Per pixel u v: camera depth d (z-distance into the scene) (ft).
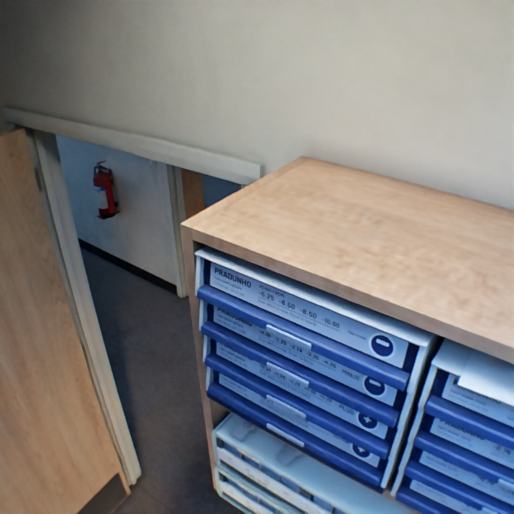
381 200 2.238
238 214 2.137
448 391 1.613
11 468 5.574
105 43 3.358
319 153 2.689
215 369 2.328
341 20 2.252
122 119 3.617
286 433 2.214
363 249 1.863
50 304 5.572
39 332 5.523
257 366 2.211
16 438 5.555
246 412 2.340
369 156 2.505
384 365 1.703
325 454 2.102
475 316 1.493
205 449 9.013
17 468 5.665
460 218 2.075
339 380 1.904
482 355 1.599
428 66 2.101
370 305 1.637
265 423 2.280
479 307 1.532
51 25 3.660
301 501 2.420
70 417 6.340
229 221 2.082
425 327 1.534
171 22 2.901
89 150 12.971
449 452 1.668
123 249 14.100
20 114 4.500
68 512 6.749
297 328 1.894
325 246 1.888
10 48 4.200
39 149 4.975
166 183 11.459
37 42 3.883
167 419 9.652
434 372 1.604
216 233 1.993
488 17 1.838
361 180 2.443
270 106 2.746
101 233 14.506
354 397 1.845
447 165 2.261
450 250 1.844
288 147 2.800
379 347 1.705
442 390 1.629
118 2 3.095
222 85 2.888
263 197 2.283
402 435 1.826
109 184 12.608
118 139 3.681
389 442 1.885
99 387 6.930
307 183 2.417
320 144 2.658
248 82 2.762
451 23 1.946
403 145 2.359
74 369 6.195
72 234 5.749
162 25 2.956
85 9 3.327
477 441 1.628
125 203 12.985
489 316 1.489
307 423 2.175
